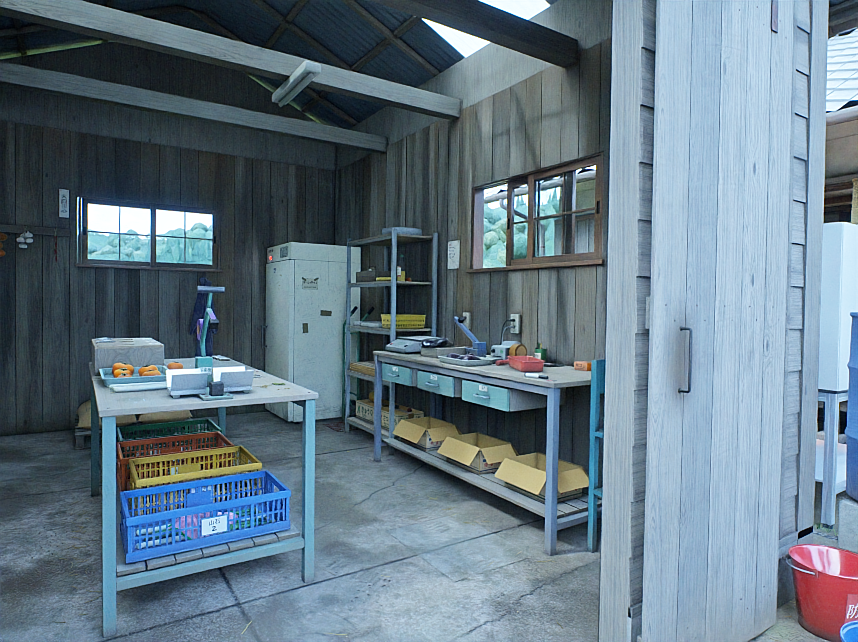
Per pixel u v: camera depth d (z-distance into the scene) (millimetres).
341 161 5966
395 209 4936
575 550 2579
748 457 1812
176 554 2045
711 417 1683
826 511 2883
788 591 2145
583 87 3115
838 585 1850
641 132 1584
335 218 6076
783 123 1881
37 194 4619
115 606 1868
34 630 1884
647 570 1528
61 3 2750
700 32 1598
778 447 1923
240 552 2112
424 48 4242
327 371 5280
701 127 1612
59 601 2070
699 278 1627
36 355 4646
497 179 3752
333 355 5309
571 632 1928
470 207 4010
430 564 2421
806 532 2211
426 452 3669
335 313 5309
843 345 2839
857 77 4403
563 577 2320
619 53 1640
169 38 3024
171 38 3029
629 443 1612
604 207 2992
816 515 3050
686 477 1618
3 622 1926
